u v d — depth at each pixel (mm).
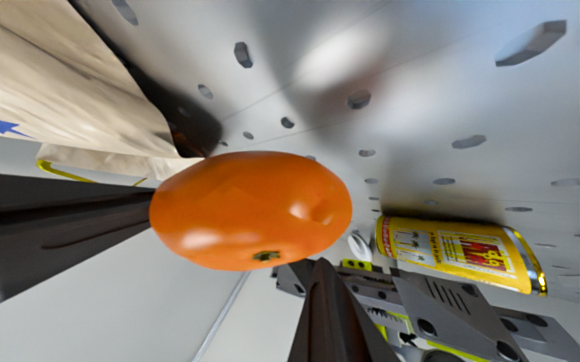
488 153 79
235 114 115
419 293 65
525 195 97
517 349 63
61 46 84
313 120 96
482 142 75
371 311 108
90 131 86
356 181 149
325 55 63
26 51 65
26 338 277
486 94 58
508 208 118
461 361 135
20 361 273
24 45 65
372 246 375
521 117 61
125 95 96
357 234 376
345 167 133
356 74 65
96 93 82
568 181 83
